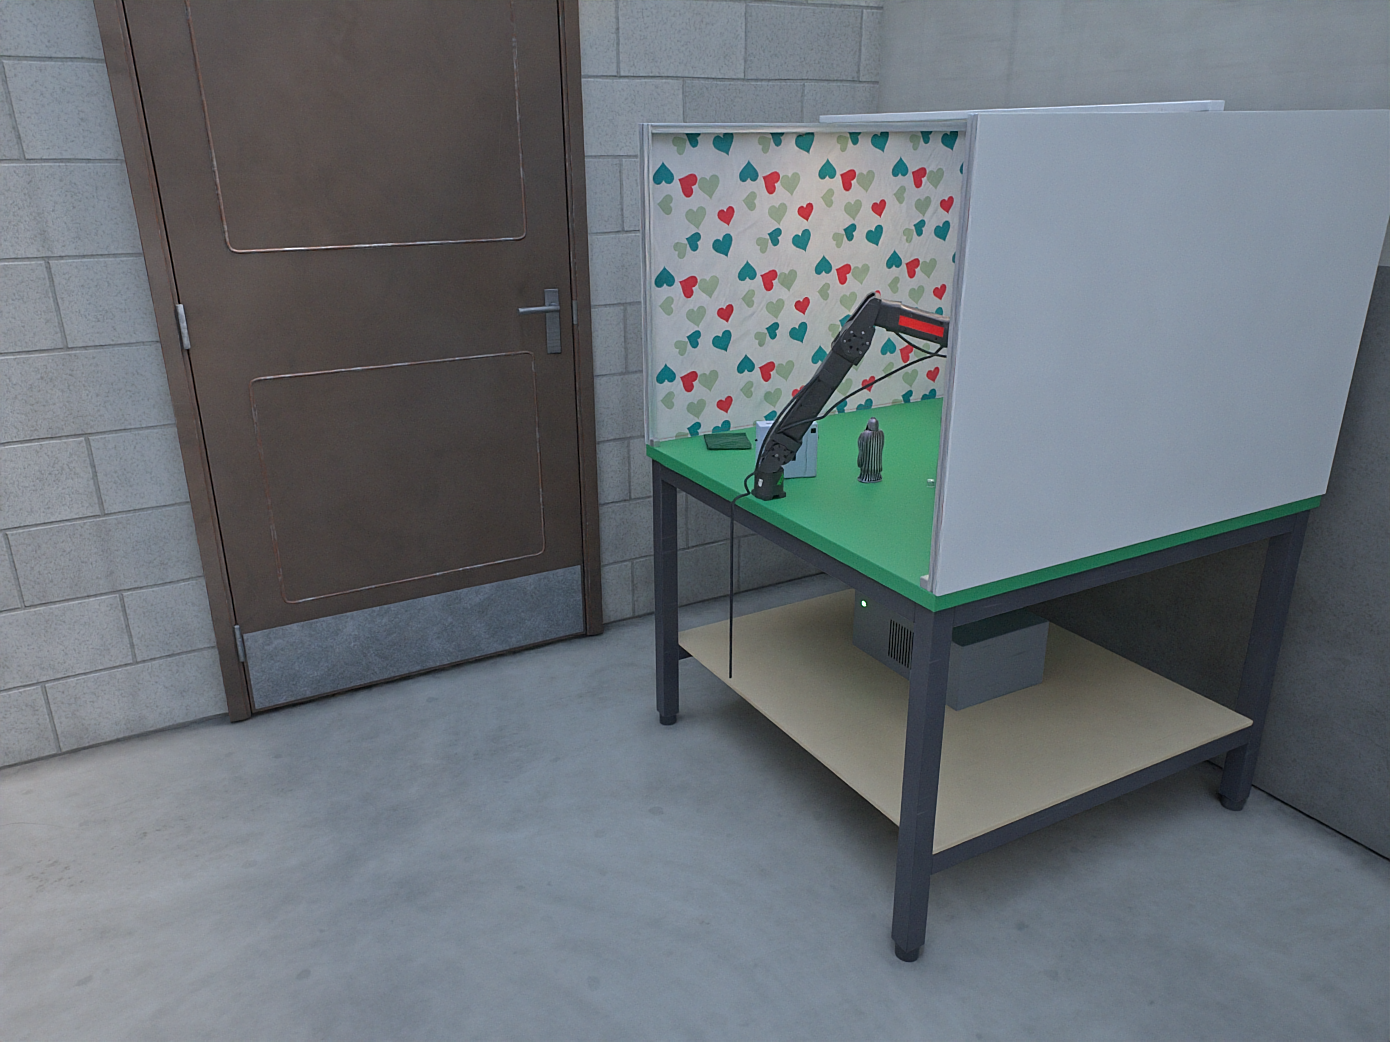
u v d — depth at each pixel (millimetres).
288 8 2355
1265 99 2193
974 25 2838
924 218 2732
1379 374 2089
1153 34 2387
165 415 2530
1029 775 2119
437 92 2556
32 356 2365
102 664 2635
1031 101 2713
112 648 2635
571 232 2821
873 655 2591
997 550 1716
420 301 2688
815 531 1959
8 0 2163
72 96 2258
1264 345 1896
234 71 2341
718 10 2889
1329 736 2309
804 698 2410
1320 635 2286
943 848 1915
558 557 3113
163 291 2397
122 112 2260
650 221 2335
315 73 2418
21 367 2362
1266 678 2290
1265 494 2043
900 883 1932
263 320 2523
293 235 2498
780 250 2547
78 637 2590
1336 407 2069
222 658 2716
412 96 2531
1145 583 2659
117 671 2658
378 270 2615
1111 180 1585
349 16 2417
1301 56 2118
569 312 2893
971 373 1567
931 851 1900
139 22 2234
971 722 2310
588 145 2827
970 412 1590
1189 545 2001
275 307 2527
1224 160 1693
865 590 1865
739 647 2652
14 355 2349
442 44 2529
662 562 2590
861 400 2815
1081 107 1850
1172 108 1702
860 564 1847
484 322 2785
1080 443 1735
